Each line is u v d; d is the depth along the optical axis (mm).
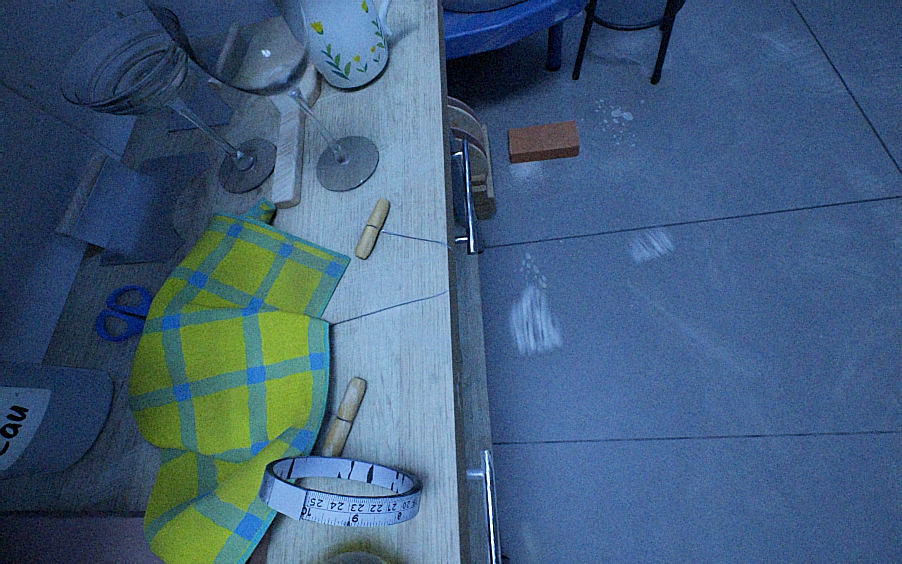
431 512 242
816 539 735
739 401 848
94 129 432
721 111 1139
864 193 963
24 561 268
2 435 254
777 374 853
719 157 1084
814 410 814
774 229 975
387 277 316
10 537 277
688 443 838
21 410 263
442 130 366
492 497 328
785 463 790
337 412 271
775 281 928
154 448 300
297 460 237
